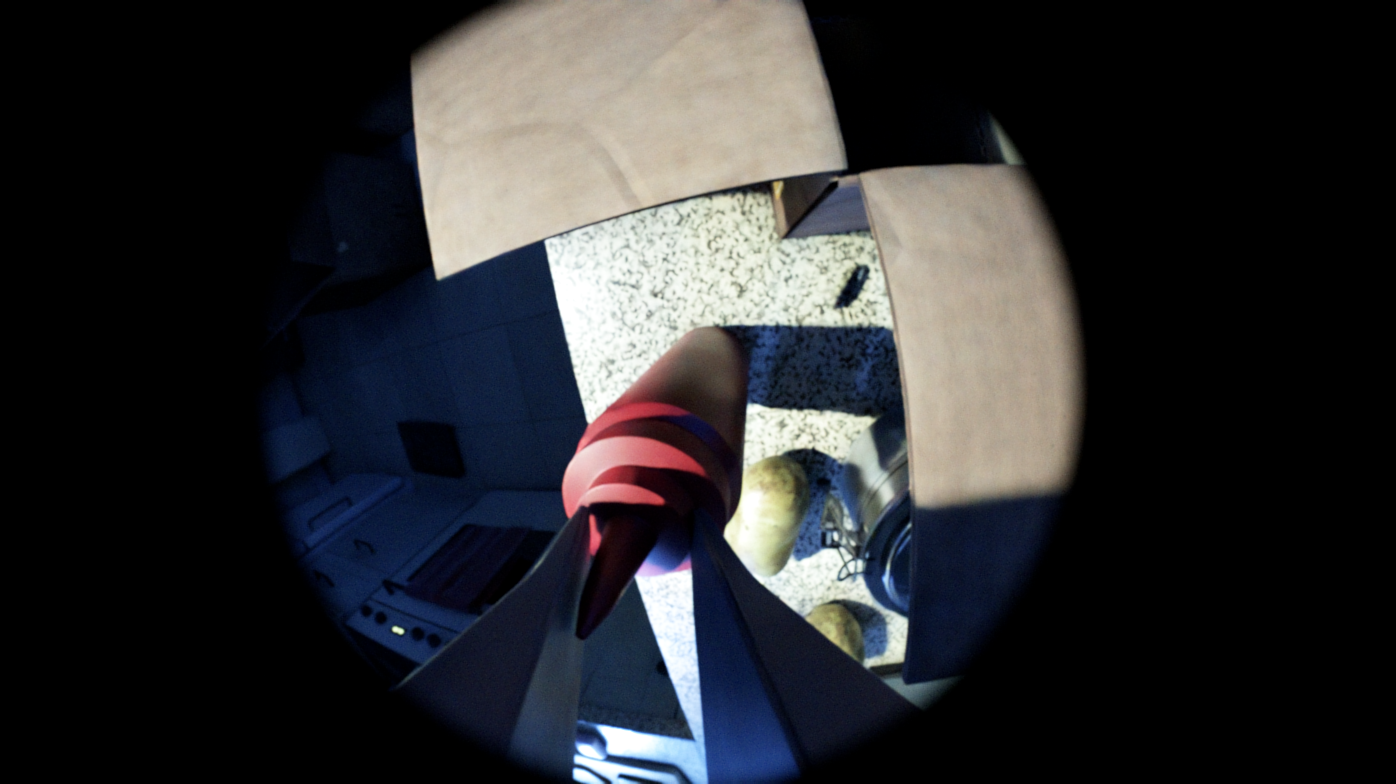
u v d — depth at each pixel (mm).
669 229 234
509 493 1473
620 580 71
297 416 1892
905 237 67
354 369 1624
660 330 256
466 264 100
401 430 1601
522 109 81
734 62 65
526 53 75
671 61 68
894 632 293
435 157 92
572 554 67
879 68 135
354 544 1162
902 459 181
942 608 60
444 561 937
